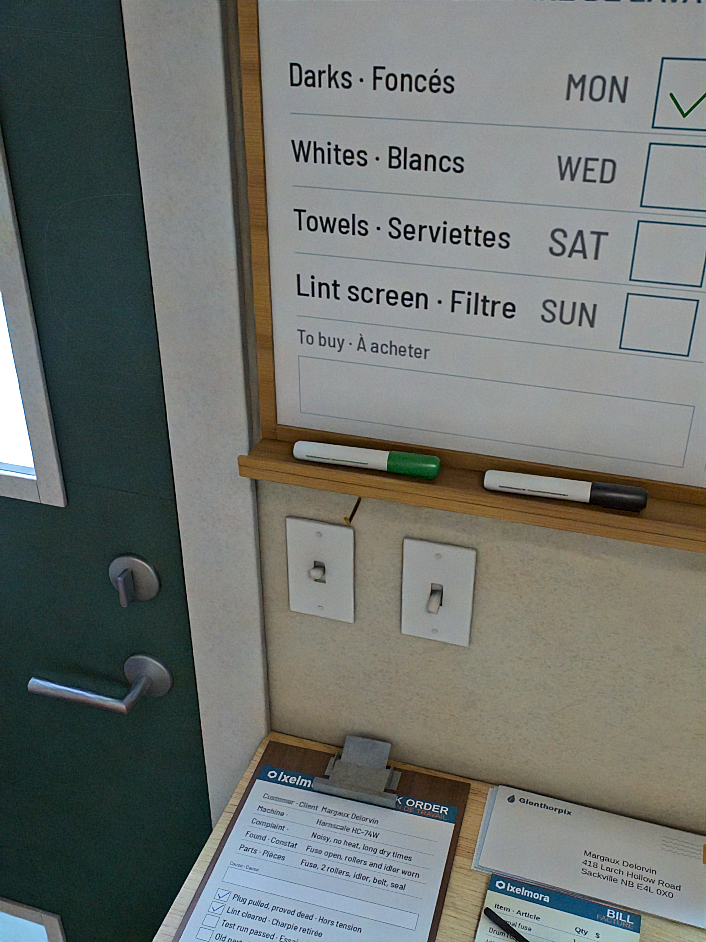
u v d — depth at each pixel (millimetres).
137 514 996
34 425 971
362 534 916
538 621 901
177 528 988
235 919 875
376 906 886
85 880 1367
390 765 1041
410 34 674
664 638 866
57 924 1435
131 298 871
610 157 672
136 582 1031
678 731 911
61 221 855
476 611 918
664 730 916
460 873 922
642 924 874
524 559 872
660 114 649
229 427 886
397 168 722
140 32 734
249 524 935
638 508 754
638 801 969
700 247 682
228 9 719
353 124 717
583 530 756
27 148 830
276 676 1045
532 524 768
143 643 1089
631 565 841
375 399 824
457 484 803
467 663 952
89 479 994
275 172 754
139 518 998
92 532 1029
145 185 794
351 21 682
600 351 742
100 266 865
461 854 941
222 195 777
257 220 774
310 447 827
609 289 717
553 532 849
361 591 950
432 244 742
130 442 953
